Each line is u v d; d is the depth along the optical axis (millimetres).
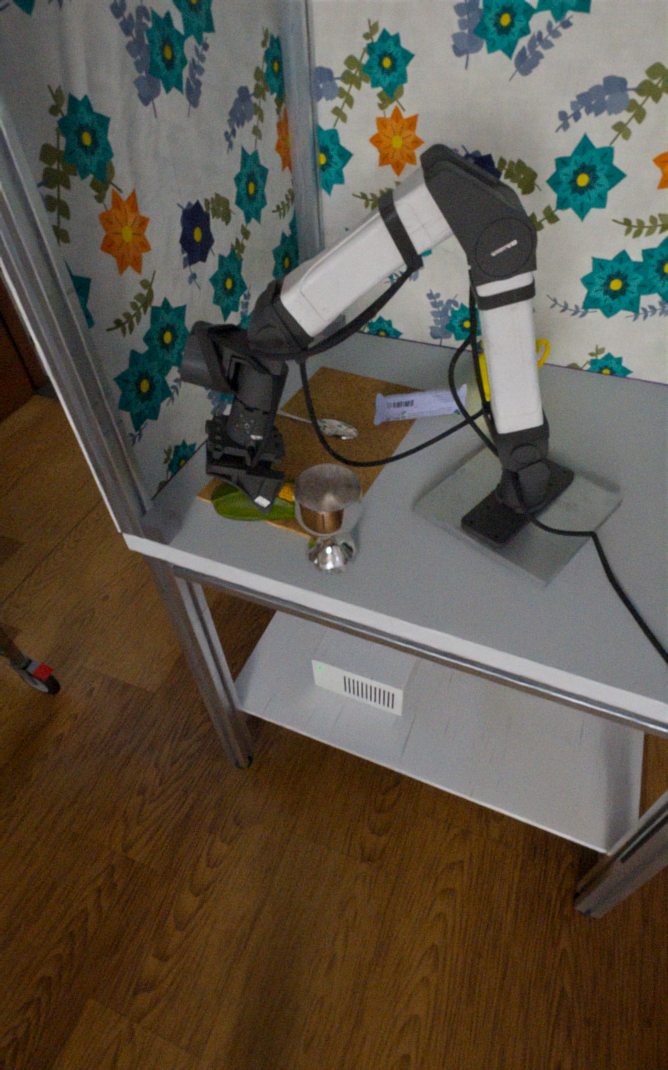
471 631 716
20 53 539
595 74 818
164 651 1691
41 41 554
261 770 1445
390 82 917
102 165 655
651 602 737
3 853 1333
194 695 1591
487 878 1268
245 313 1010
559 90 845
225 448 730
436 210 544
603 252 964
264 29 859
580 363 1104
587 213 935
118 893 1270
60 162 606
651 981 1138
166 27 689
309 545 795
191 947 1199
